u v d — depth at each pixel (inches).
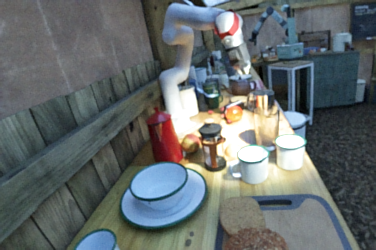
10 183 12.69
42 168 15.35
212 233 17.62
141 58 42.45
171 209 21.02
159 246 17.13
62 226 18.13
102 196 24.69
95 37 27.83
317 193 19.46
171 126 28.32
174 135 28.82
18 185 13.23
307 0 113.59
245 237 12.03
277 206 19.09
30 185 14.13
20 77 16.75
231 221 15.95
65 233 18.33
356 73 109.74
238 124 38.64
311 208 17.14
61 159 17.37
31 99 17.71
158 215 20.47
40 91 18.74
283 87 139.80
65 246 18.05
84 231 19.76
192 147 30.43
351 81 112.17
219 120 42.03
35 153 16.43
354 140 86.43
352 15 111.01
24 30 17.28
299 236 14.91
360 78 128.16
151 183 24.29
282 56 94.51
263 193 21.12
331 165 74.34
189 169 26.25
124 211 20.82
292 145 25.52
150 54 47.18
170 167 24.58
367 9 108.11
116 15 33.58
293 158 22.81
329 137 93.02
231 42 27.57
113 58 32.17
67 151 18.16
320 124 106.75
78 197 20.67
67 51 22.57
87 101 23.75
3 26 15.36
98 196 23.94
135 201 22.72
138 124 36.32
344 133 93.50
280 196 19.35
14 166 14.45
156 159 29.23
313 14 117.54
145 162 31.34
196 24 28.50
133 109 31.62
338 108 121.61
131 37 38.62
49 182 15.83
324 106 120.96
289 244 14.48
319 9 115.75
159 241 17.63
